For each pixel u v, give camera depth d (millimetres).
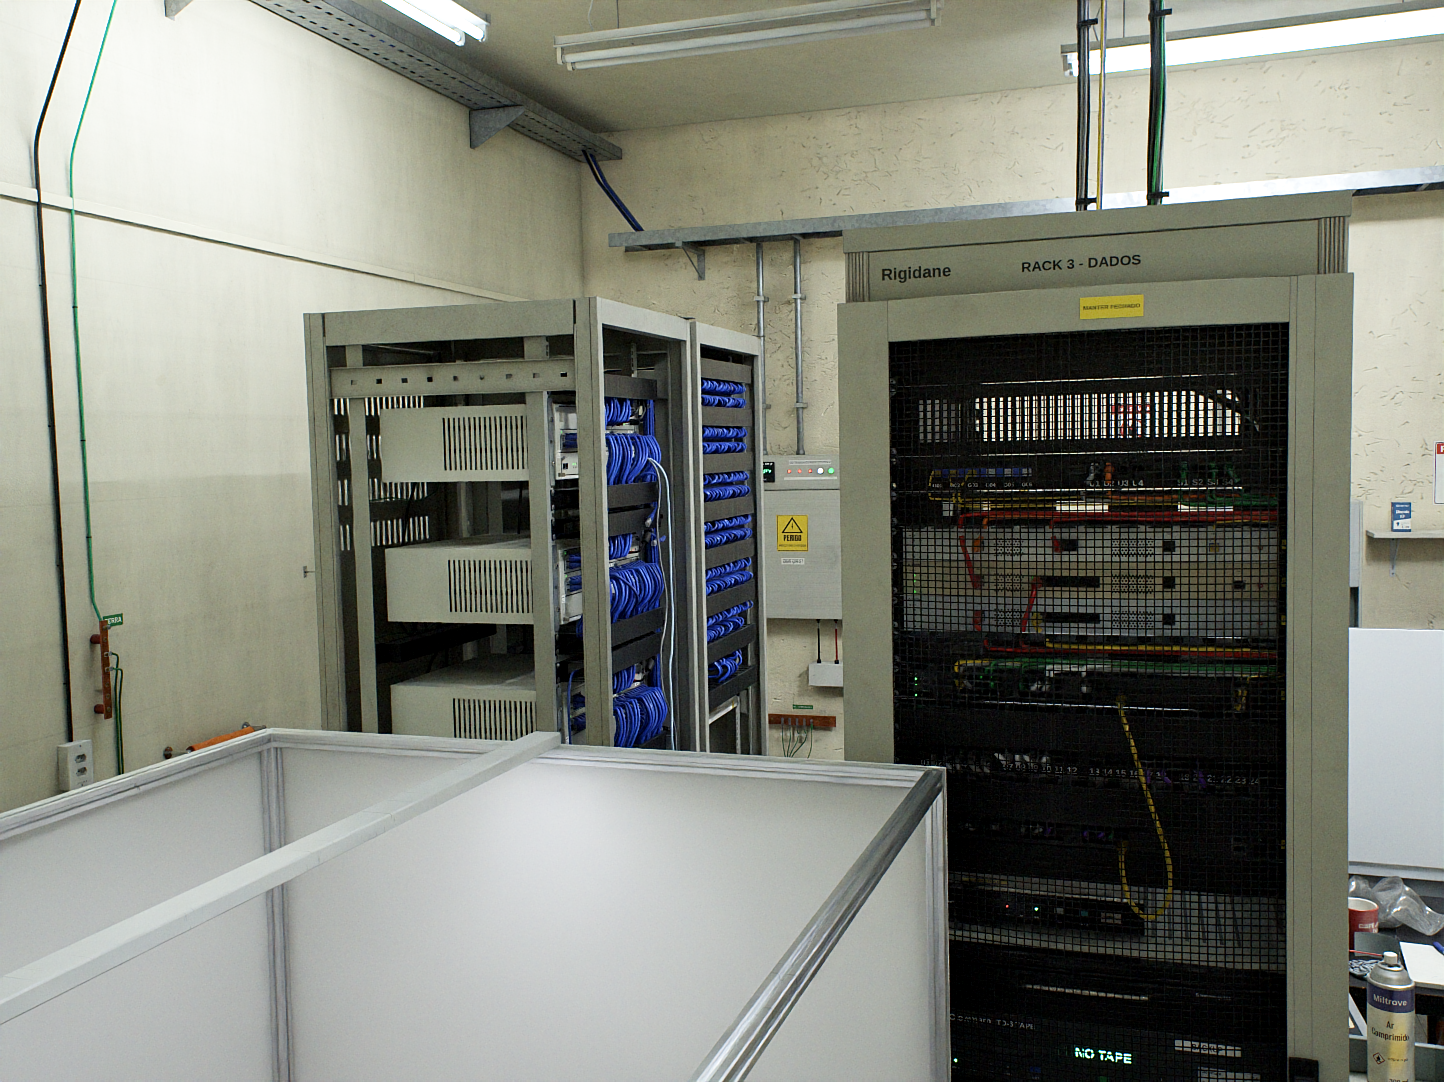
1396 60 5374
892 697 1638
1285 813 1511
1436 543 5454
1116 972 1644
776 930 1574
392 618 2850
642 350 3145
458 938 1721
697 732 3170
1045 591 1546
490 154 5601
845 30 4124
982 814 1595
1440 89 5335
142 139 3688
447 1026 1736
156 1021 1608
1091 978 1652
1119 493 1513
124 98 3626
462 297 5370
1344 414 1460
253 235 4131
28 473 3314
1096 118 5733
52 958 951
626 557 3069
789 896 1565
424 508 3267
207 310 3930
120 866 1552
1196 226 1534
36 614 3338
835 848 1542
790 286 6201
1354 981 2646
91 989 1514
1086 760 1643
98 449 3529
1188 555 1503
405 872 1740
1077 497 1526
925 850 1507
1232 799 1515
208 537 3932
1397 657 3170
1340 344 1456
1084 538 1624
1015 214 5574
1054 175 5803
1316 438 1470
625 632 2902
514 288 5808
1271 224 1512
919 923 1515
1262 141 5542
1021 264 1598
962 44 5143
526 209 5921
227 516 4011
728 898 1591
